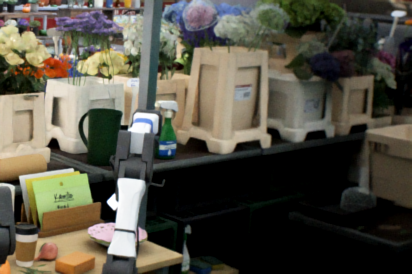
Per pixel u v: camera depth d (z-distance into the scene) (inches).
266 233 159.76
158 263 92.13
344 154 164.06
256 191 149.40
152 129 88.86
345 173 165.26
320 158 159.59
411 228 130.78
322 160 159.75
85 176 103.95
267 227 159.44
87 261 87.94
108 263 80.11
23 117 121.53
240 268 144.42
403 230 126.78
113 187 129.34
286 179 154.28
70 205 101.74
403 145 138.32
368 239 125.54
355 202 143.51
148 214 134.99
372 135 142.59
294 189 155.15
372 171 144.69
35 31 383.65
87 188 103.76
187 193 148.00
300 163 155.70
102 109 126.31
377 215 136.94
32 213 99.92
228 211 139.72
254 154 138.88
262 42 165.14
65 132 132.22
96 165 124.00
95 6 418.33
